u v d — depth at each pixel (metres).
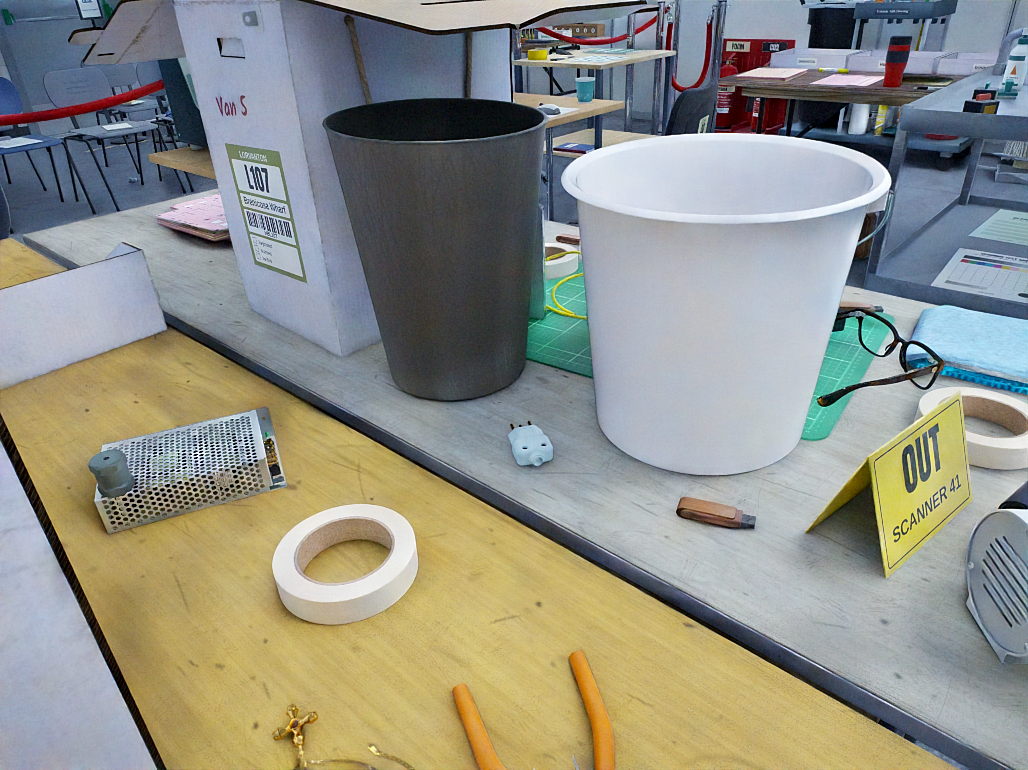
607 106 2.833
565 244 1.290
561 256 1.199
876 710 0.480
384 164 0.676
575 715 0.472
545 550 0.608
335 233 0.870
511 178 0.682
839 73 3.071
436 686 0.495
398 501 0.673
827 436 0.732
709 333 0.595
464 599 0.564
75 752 0.385
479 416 0.797
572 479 0.691
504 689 0.491
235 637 0.540
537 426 0.775
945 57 2.939
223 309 1.096
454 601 0.562
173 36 1.030
